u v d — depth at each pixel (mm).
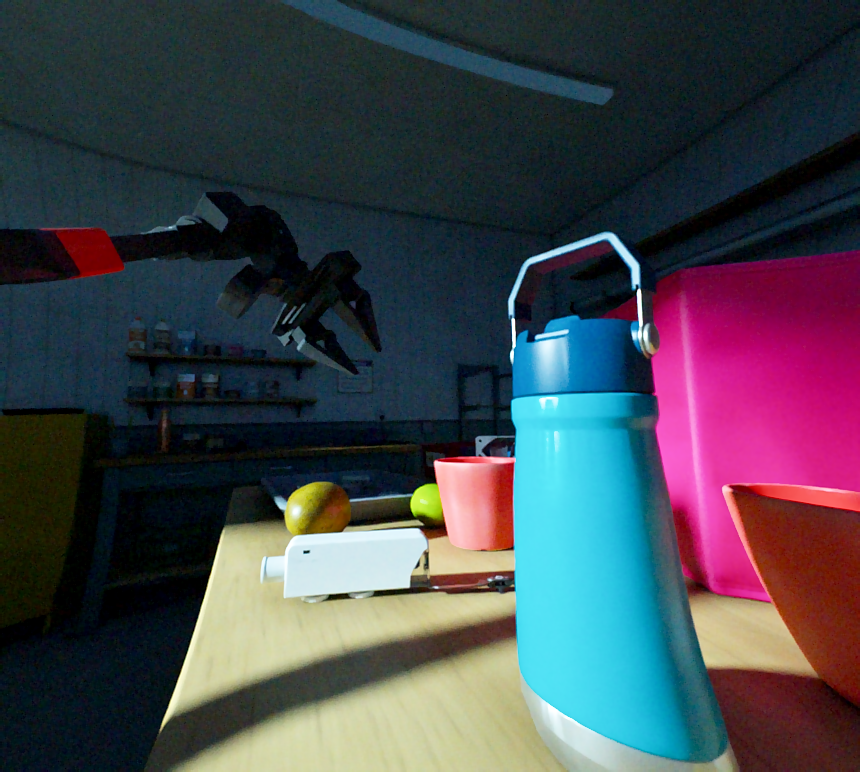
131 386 2992
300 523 502
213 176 3432
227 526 659
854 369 402
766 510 279
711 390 403
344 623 326
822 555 264
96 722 1834
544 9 2209
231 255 518
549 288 4450
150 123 2924
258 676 266
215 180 3472
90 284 3134
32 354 3002
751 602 383
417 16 2195
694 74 2670
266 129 2910
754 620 353
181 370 3252
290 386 3495
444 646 290
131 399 2964
